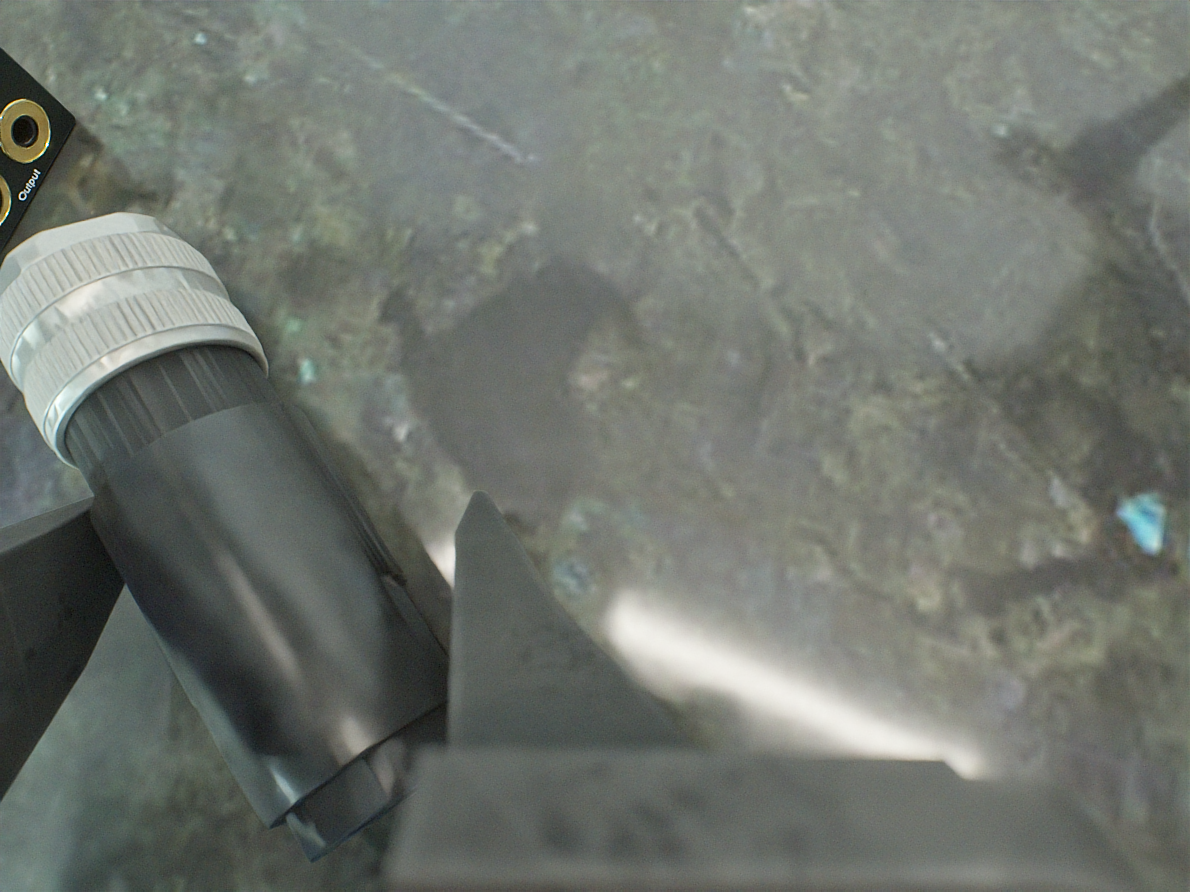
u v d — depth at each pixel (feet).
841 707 0.359
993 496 0.375
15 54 0.477
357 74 0.455
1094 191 0.405
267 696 0.292
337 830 0.289
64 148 0.459
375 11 0.464
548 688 0.207
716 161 0.425
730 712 0.363
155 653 0.389
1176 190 0.402
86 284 0.335
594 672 0.214
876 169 0.417
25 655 0.310
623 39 0.447
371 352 0.416
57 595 0.323
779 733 0.359
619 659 0.372
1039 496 0.374
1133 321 0.389
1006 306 0.395
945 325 0.396
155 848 0.369
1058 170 0.409
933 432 0.384
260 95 0.457
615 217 0.423
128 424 0.324
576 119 0.438
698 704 0.364
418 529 0.393
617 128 0.434
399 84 0.452
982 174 0.412
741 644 0.369
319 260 0.430
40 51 0.476
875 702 0.359
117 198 0.449
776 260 0.410
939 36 0.432
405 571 0.389
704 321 0.406
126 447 0.322
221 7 0.473
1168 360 0.383
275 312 0.425
